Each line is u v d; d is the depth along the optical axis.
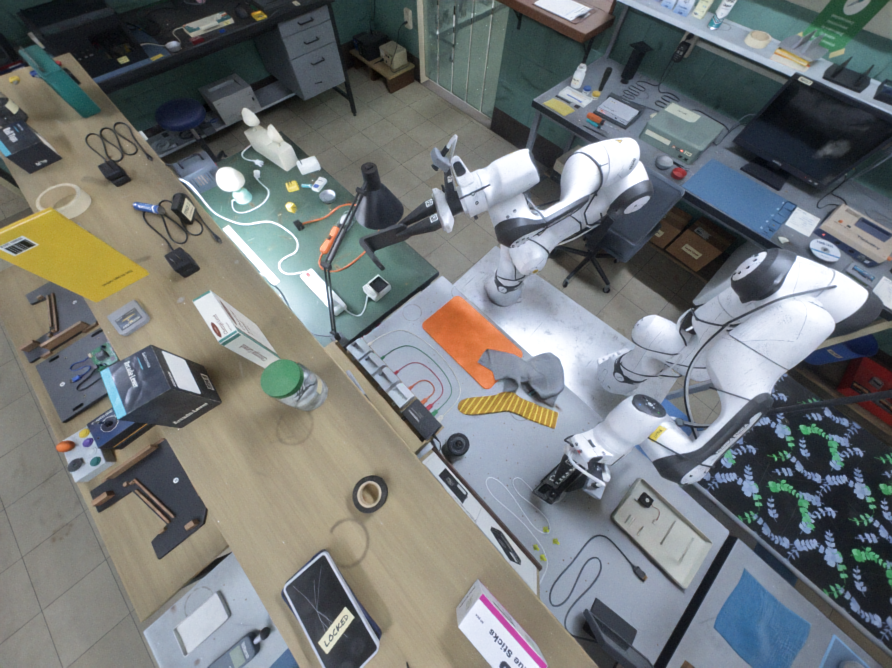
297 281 1.155
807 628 0.777
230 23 1.899
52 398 0.948
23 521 1.518
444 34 3.327
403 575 0.438
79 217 0.682
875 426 1.778
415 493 0.479
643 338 0.886
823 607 1.442
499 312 1.302
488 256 1.416
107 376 0.430
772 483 0.954
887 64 1.186
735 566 0.827
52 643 1.342
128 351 0.561
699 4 1.361
